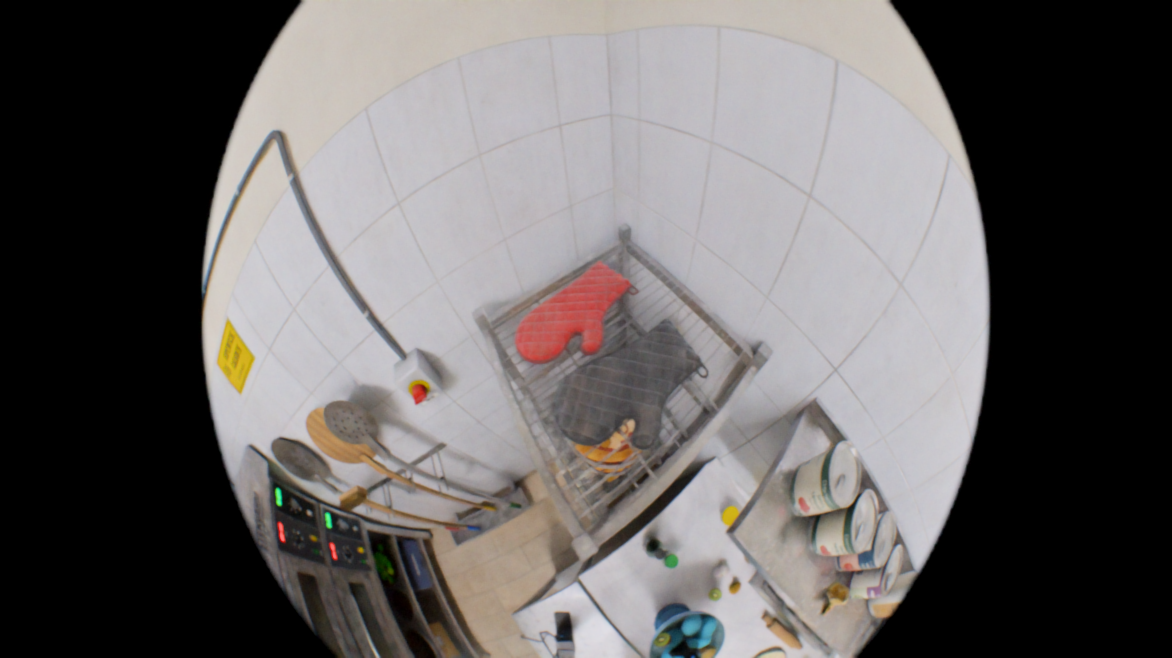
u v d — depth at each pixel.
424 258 0.441
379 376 0.476
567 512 0.310
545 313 0.522
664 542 0.661
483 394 0.812
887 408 0.151
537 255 0.647
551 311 0.524
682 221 0.507
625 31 0.331
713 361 0.610
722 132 0.315
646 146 0.487
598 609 0.538
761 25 0.139
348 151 0.204
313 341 0.276
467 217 0.463
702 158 0.380
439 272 0.483
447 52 0.233
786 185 0.260
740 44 0.189
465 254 0.508
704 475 0.798
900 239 0.101
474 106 0.336
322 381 0.323
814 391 0.325
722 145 0.329
